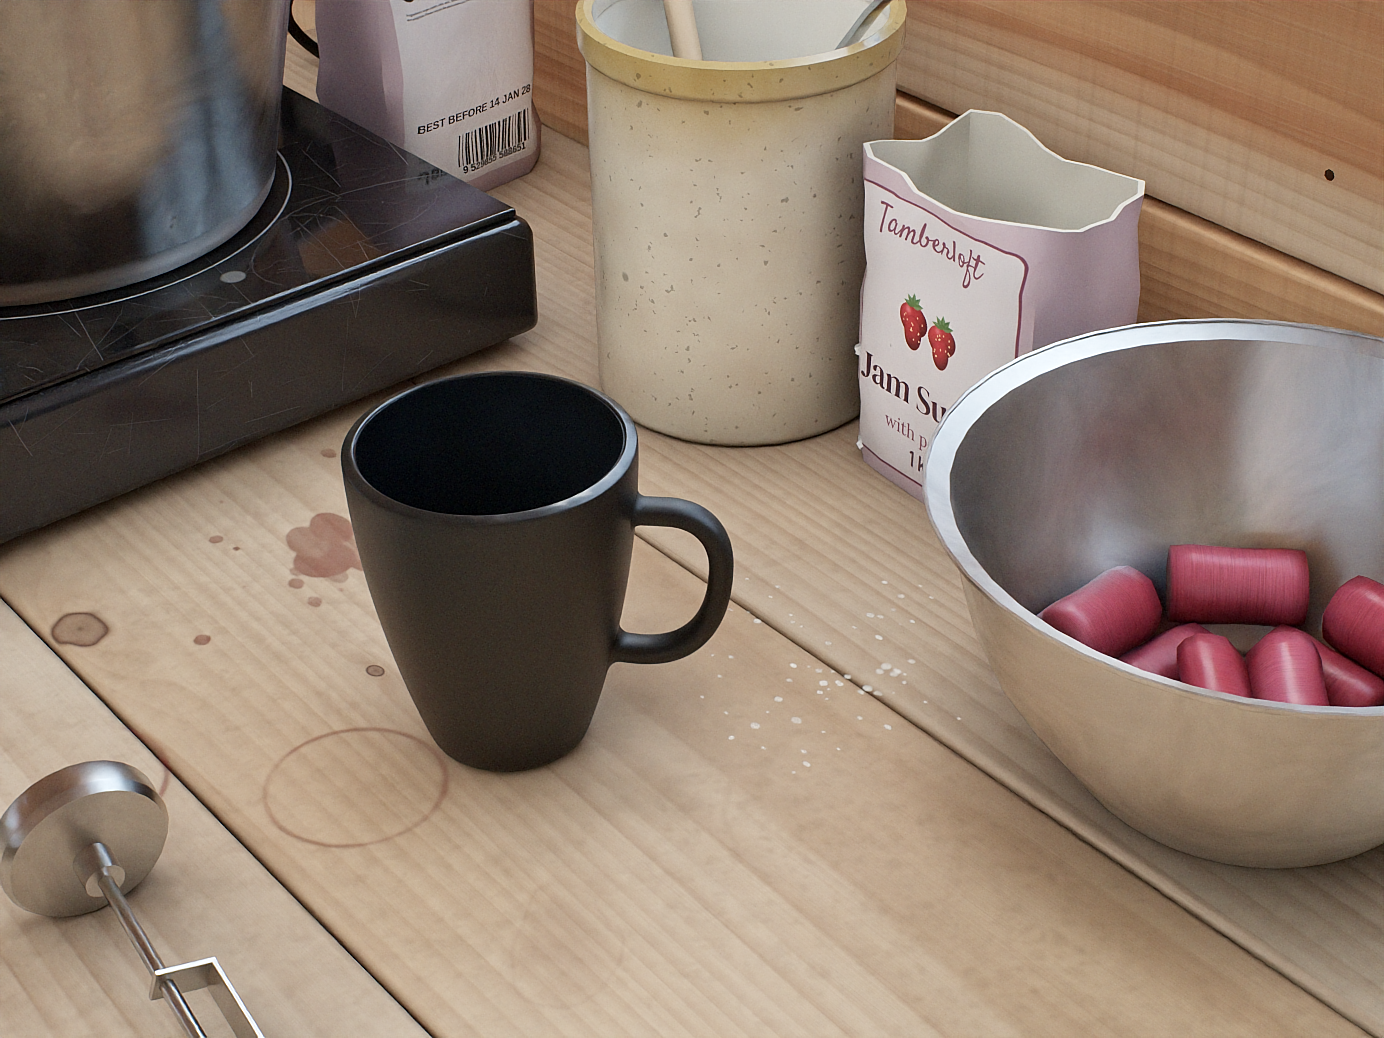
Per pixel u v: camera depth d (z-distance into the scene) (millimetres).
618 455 695
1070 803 702
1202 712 593
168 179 845
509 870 680
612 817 700
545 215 1062
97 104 804
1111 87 847
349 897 671
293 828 698
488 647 669
